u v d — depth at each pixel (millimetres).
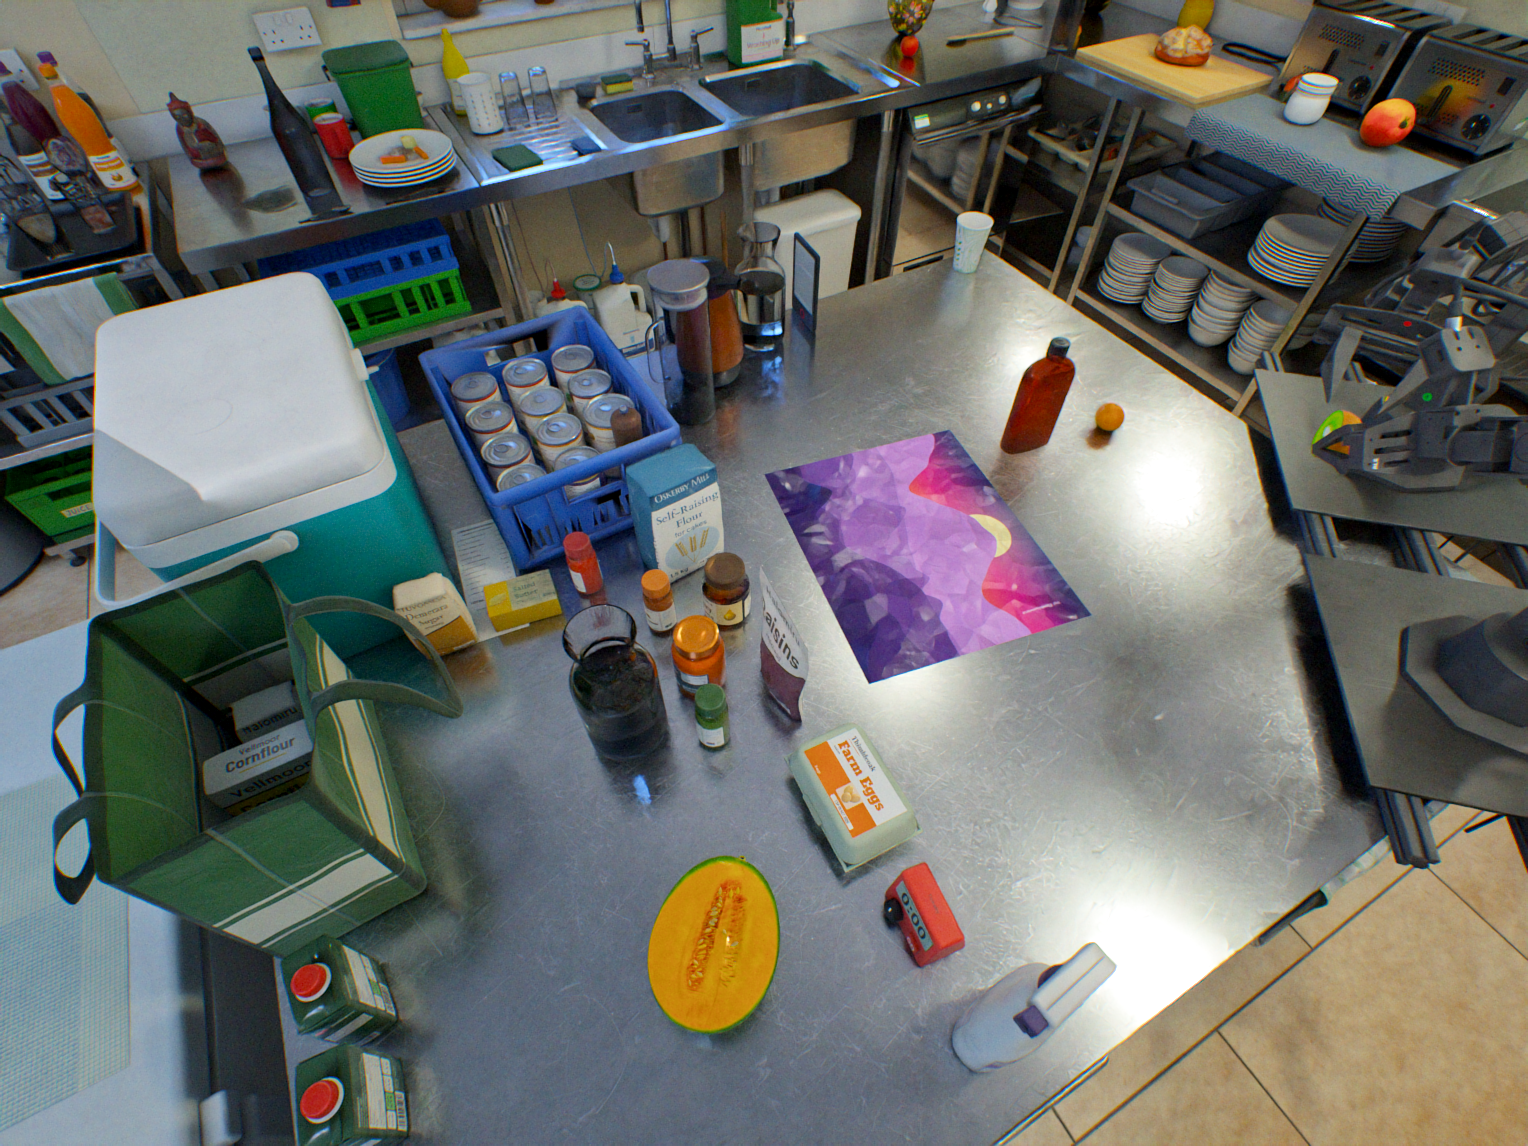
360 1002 700
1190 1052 1503
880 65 2558
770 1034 761
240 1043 902
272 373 897
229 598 800
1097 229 2794
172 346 935
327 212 1906
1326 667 1030
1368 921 1655
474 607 1106
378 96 2085
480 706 1002
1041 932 819
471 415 1203
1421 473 757
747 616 1092
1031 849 876
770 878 858
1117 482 1263
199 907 653
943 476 1275
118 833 627
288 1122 881
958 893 846
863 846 816
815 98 2709
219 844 620
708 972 735
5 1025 813
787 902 841
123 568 2330
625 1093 730
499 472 1138
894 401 1405
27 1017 818
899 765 944
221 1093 794
